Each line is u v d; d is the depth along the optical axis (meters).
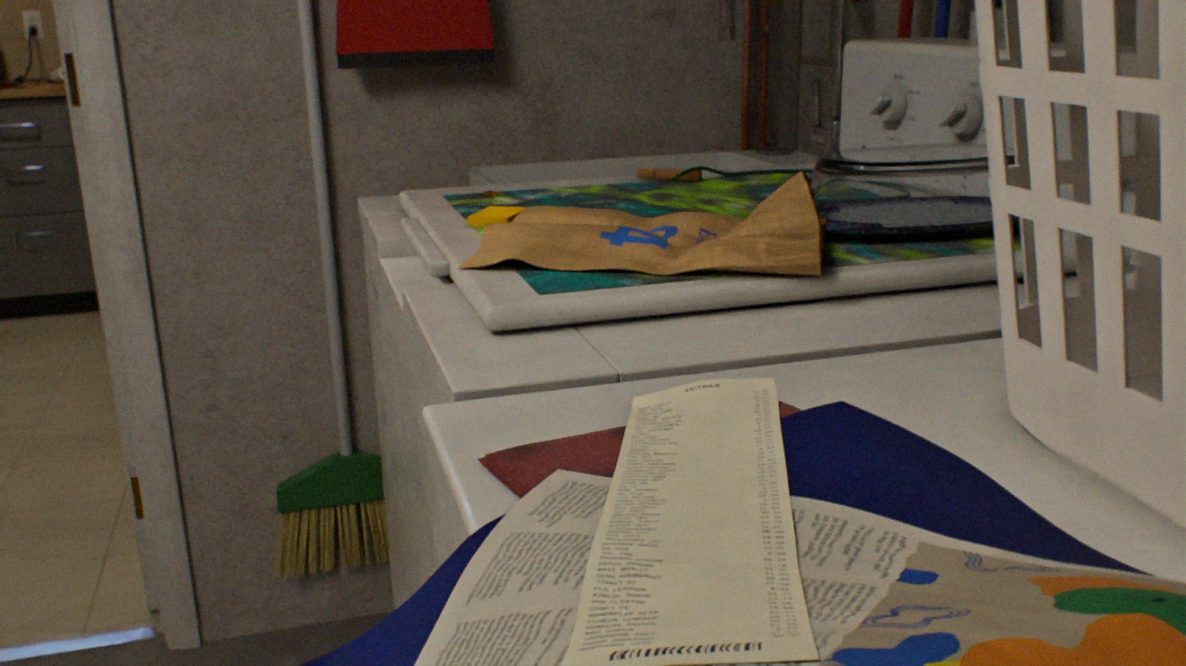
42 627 2.076
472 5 1.775
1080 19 0.546
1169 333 0.406
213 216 1.817
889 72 1.240
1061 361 0.472
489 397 0.609
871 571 0.378
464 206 1.043
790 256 0.748
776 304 0.758
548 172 1.872
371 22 1.740
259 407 1.926
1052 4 1.302
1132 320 0.583
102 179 1.745
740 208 0.999
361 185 1.869
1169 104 0.383
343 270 1.901
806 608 0.346
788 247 0.771
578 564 0.388
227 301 1.861
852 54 1.315
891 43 1.245
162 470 1.893
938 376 0.606
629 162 1.908
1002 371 0.612
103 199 1.754
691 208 0.999
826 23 1.838
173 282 1.828
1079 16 0.546
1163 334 0.409
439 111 1.871
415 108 1.859
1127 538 0.421
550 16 1.879
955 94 1.124
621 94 1.951
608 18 1.907
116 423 3.115
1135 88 0.397
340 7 1.721
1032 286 0.561
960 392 0.581
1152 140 0.569
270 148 1.812
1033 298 0.562
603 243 0.824
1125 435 0.442
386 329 1.039
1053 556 0.397
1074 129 0.556
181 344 1.859
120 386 1.976
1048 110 0.447
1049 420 0.490
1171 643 0.292
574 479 0.471
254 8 1.746
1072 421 0.474
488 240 0.845
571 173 1.884
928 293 0.777
